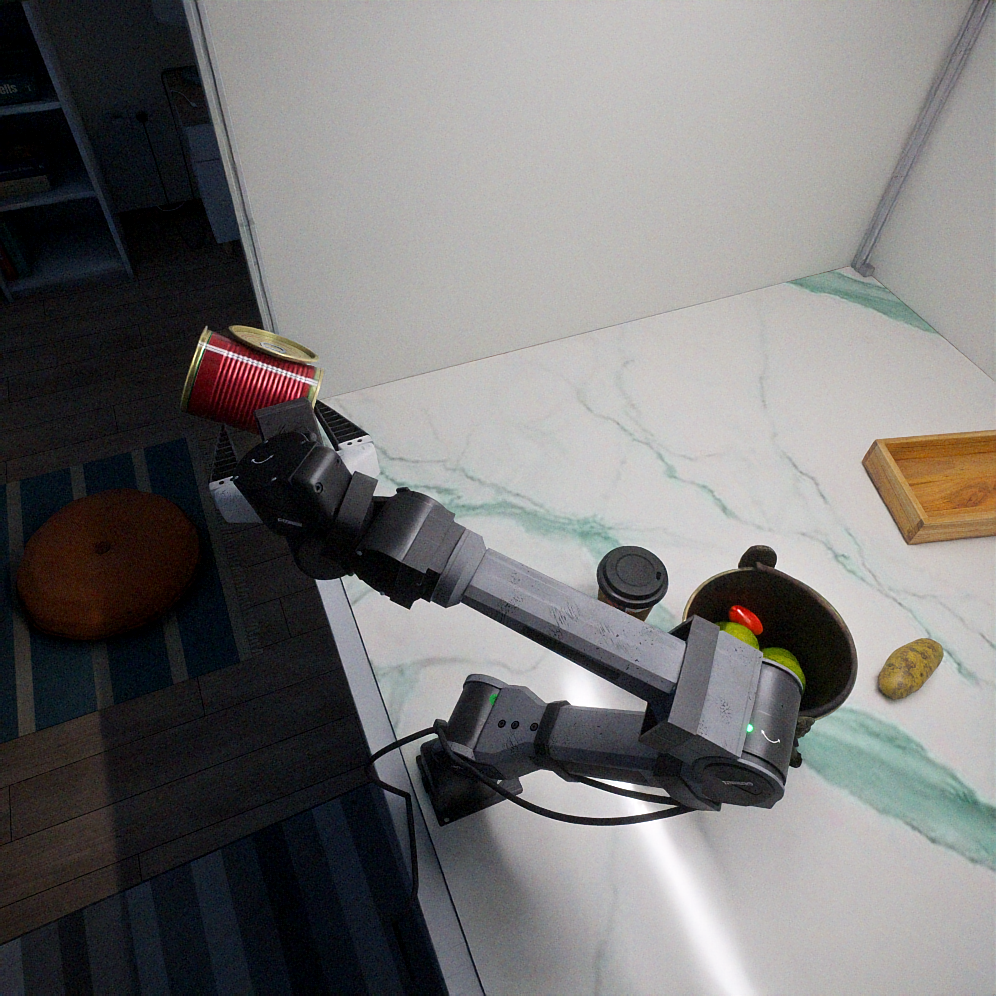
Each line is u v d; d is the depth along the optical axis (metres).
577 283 1.212
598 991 0.715
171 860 1.611
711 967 0.731
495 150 0.985
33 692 1.822
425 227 1.029
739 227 1.260
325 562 0.573
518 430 1.156
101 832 1.640
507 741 0.682
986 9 1.102
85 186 2.561
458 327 1.182
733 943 0.744
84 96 2.647
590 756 0.630
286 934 1.529
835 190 1.284
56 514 2.004
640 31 0.943
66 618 1.829
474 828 0.801
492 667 0.915
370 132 0.904
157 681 1.850
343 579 0.983
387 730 0.865
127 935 1.518
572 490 1.088
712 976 0.726
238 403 0.730
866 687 0.916
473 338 1.212
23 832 1.634
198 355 0.713
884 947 0.746
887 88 1.164
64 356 2.549
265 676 1.873
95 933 1.518
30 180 2.487
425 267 1.076
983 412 1.217
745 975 0.727
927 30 1.113
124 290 2.774
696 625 0.533
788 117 1.131
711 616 0.847
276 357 0.752
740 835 0.806
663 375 1.243
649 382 1.232
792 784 0.841
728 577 0.805
